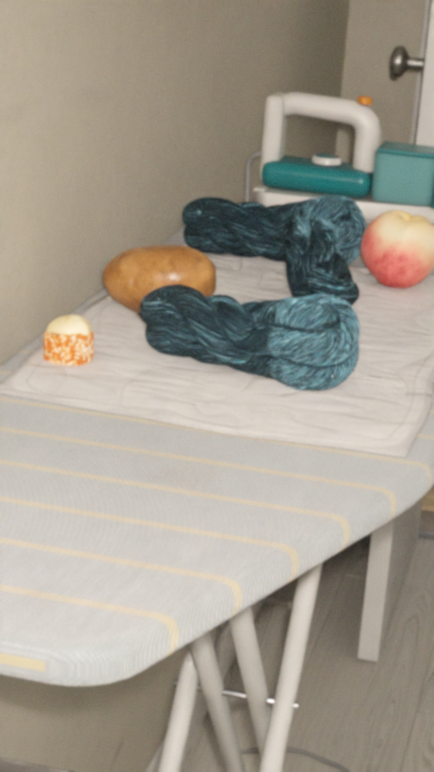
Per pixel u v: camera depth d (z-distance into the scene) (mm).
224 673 2584
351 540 1042
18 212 1347
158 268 1398
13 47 1280
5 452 1096
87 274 1565
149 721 2132
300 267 1455
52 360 1284
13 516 993
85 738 1817
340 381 1263
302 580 1556
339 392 1271
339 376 1261
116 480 1062
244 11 2069
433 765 2391
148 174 1730
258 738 1600
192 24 1820
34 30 1321
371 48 2908
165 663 2177
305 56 2539
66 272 1499
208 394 1243
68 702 1725
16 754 1567
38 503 1016
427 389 1293
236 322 1273
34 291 1417
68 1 1393
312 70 2618
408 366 1349
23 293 1389
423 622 2844
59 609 877
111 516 1004
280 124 1967
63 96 1417
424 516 3311
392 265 1565
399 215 1581
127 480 1064
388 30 2891
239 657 1424
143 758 2129
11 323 1370
